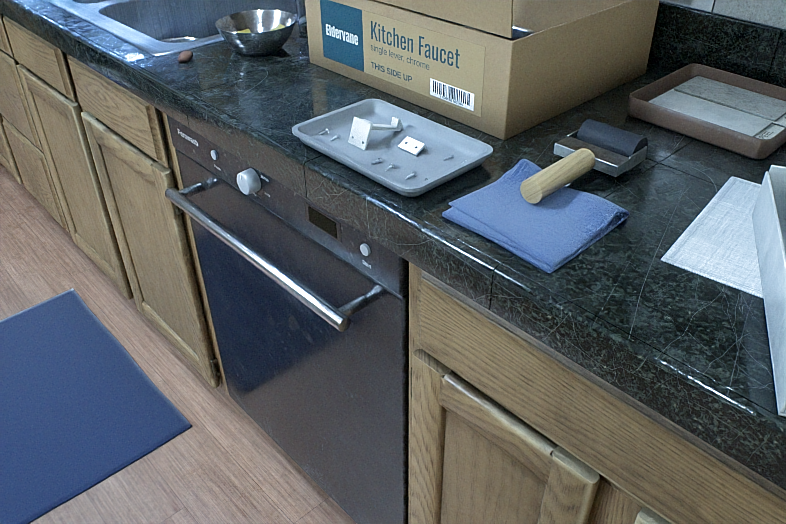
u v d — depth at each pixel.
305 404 1.248
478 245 0.688
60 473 1.543
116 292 2.105
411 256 0.749
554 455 0.729
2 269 2.210
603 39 0.948
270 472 1.553
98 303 2.061
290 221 0.988
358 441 1.139
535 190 0.724
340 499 1.318
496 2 0.794
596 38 0.934
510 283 0.646
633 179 0.800
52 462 1.568
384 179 0.762
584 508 0.725
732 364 0.545
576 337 0.610
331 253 0.945
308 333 1.110
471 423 0.823
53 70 1.529
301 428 1.315
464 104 0.909
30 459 1.575
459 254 0.686
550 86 0.904
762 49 0.979
